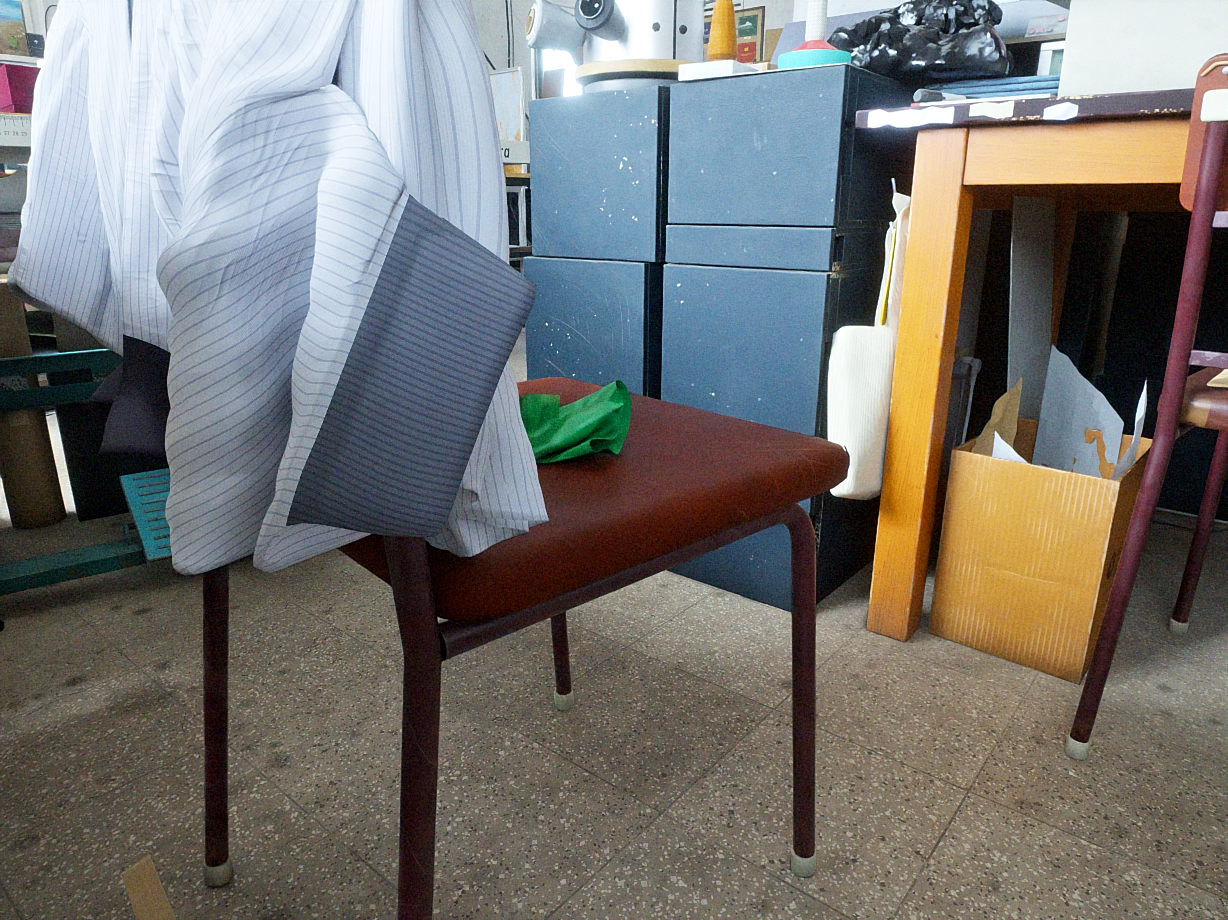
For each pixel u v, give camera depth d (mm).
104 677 1130
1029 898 769
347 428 308
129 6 457
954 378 1781
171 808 883
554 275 1479
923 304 1095
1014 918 747
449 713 1055
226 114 299
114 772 939
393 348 309
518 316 325
